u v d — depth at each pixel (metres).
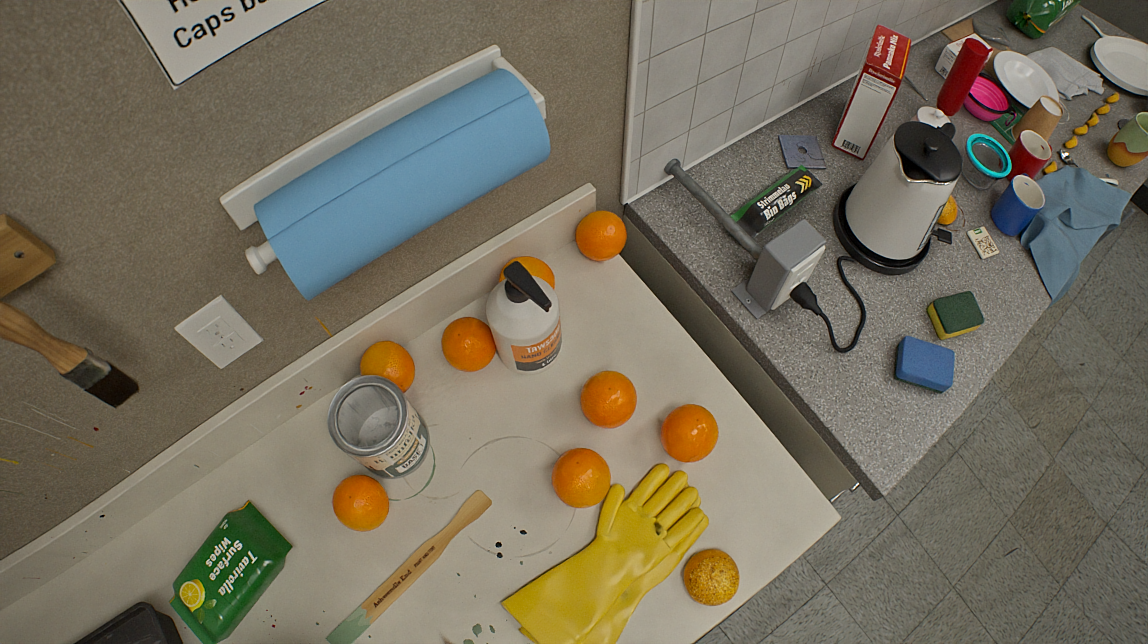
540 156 0.610
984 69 1.246
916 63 1.237
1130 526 1.596
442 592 0.782
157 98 0.424
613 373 0.843
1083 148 1.145
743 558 0.799
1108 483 1.663
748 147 1.107
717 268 0.995
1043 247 0.979
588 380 0.850
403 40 0.553
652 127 0.921
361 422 0.872
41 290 0.462
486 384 0.913
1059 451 1.724
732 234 0.983
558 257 1.006
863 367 0.918
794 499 0.833
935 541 1.626
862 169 1.089
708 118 0.998
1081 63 1.287
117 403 0.552
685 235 1.022
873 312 0.959
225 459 0.849
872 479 0.841
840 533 1.656
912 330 0.944
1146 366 1.851
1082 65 1.261
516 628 0.762
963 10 1.308
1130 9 1.872
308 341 0.814
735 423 0.884
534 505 0.836
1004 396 1.821
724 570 0.760
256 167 0.553
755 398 1.039
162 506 0.819
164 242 0.536
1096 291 1.999
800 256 0.855
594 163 0.921
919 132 0.842
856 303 0.966
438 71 0.608
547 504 0.836
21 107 0.353
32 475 0.610
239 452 0.863
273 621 0.753
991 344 0.930
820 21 0.960
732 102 1.004
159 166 0.472
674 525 0.810
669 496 0.829
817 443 0.929
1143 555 1.554
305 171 0.585
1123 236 2.121
